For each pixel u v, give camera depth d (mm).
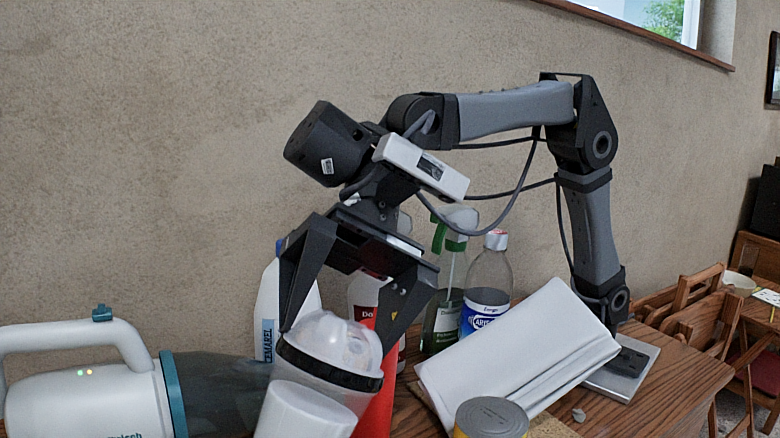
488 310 663
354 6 664
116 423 395
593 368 537
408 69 736
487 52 807
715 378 680
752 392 1642
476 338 591
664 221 1306
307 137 450
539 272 1031
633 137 1107
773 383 1677
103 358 596
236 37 592
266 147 652
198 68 578
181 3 545
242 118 624
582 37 926
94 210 551
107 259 573
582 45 931
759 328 1647
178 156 593
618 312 696
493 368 559
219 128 612
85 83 510
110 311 414
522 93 540
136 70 538
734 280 1405
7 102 466
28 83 474
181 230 617
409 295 438
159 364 458
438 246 695
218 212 639
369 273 492
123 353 423
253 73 616
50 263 534
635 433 559
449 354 587
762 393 1627
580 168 664
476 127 519
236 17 585
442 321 726
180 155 594
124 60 528
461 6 756
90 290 569
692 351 770
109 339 410
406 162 414
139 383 424
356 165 479
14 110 472
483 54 803
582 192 620
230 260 664
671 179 1270
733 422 1639
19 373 534
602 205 633
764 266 1596
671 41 1081
